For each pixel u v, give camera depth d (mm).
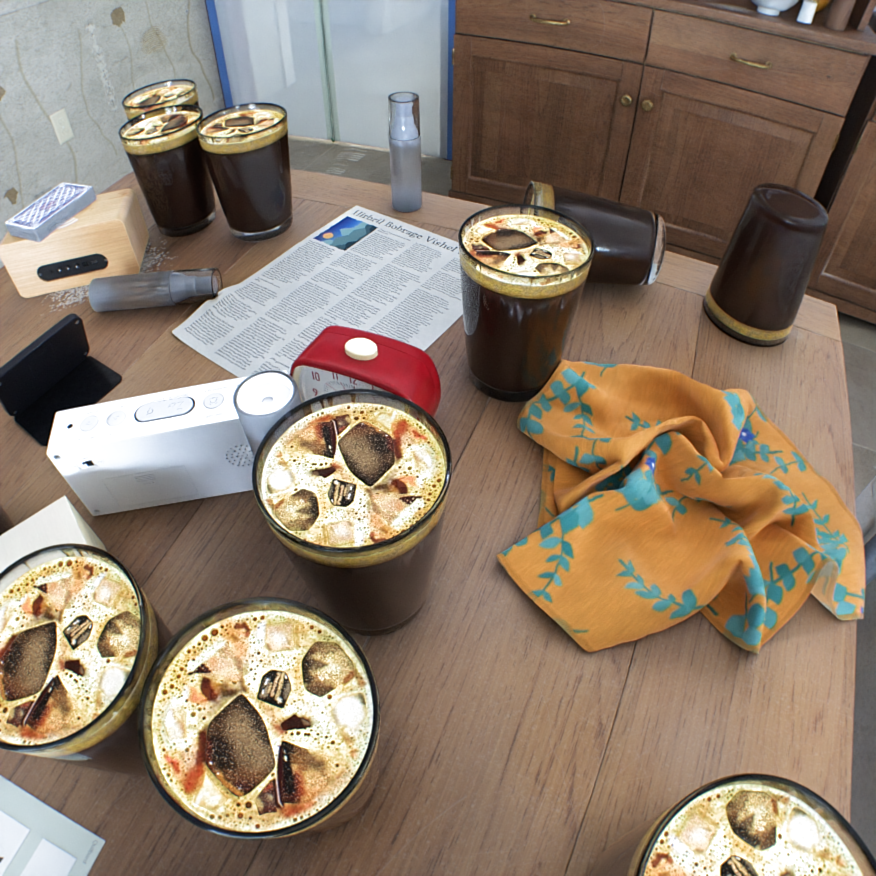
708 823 190
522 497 435
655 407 485
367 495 288
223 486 426
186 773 204
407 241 645
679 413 478
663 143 1610
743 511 406
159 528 416
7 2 1500
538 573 389
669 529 405
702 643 360
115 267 604
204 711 220
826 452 458
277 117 592
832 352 540
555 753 320
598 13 1410
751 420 477
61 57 1724
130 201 596
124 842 281
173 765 206
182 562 399
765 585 381
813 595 377
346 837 290
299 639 242
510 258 413
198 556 402
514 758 319
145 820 289
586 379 497
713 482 400
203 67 2357
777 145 1459
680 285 601
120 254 594
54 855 273
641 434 419
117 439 368
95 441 366
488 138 1830
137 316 572
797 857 180
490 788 308
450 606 381
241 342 542
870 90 1312
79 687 223
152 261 635
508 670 353
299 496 286
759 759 309
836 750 308
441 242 644
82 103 1876
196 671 230
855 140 1365
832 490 428
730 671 346
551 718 333
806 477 438
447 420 482
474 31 1581
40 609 245
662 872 181
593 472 435
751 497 396
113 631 238
